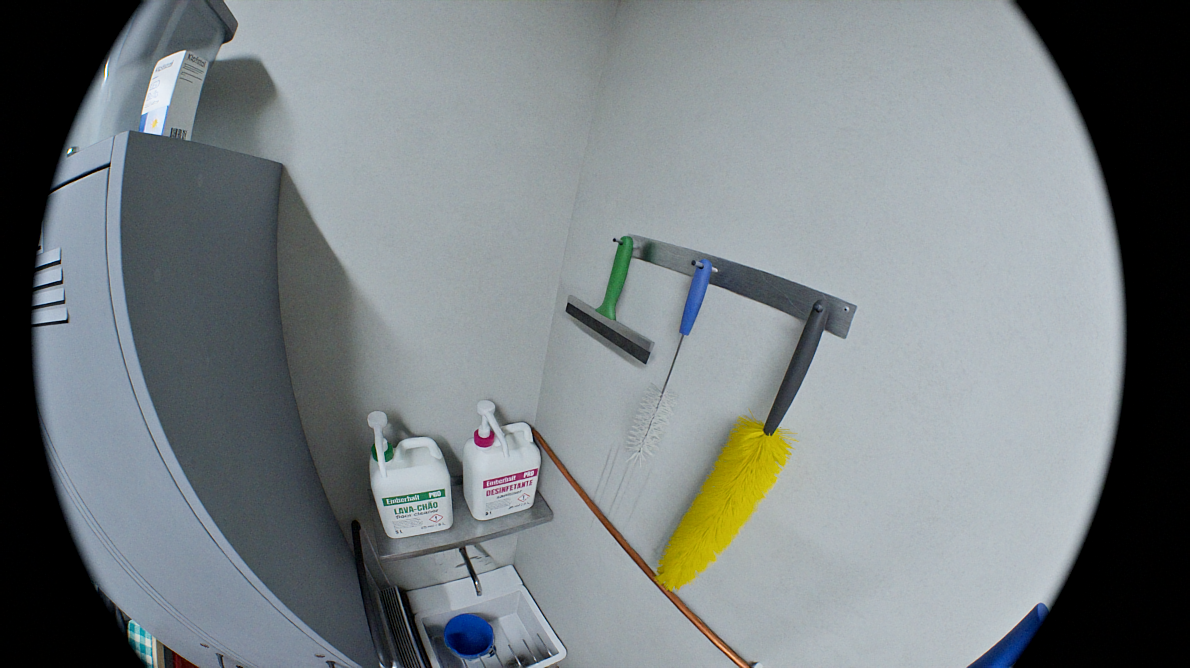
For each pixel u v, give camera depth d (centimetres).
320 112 36.8
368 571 71.4
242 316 28.4
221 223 20.2
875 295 25.6
